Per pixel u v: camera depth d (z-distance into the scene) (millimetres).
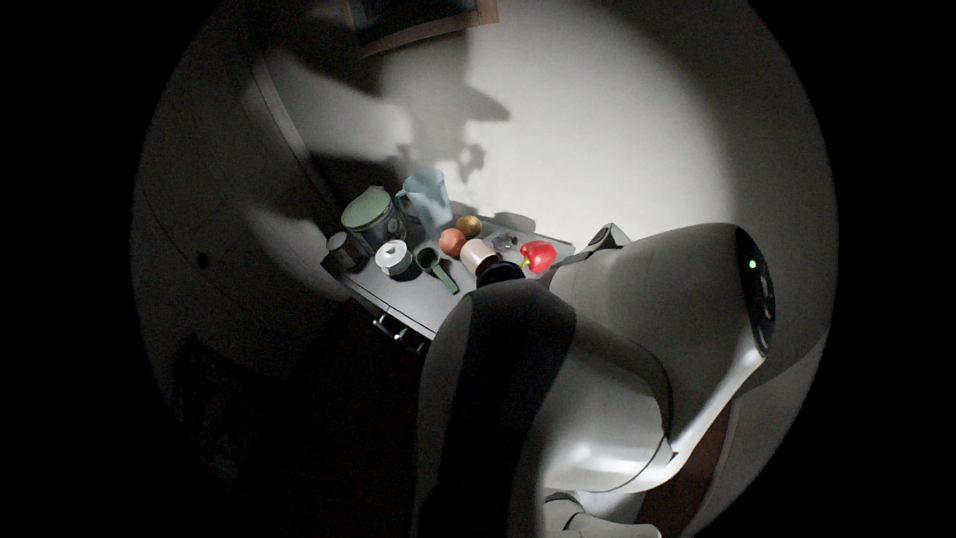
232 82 594
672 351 97
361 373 1260
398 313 593
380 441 991
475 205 759
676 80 269
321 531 541
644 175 418
